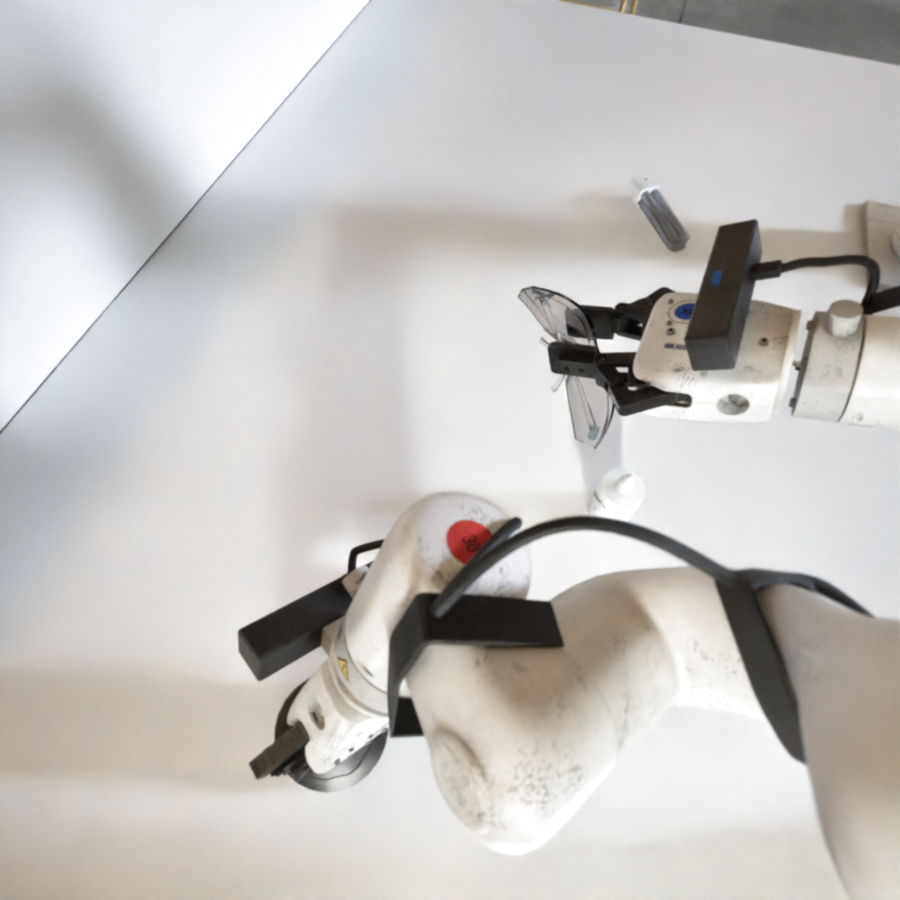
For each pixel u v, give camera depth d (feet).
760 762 1.680
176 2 2.349
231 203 2.823
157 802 1.583
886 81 3.592
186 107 2.569
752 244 1.299
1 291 1.990
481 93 3.377
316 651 1.793
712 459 2.186
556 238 2.774
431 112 3.264
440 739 0.782
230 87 2.809
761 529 2.049
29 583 1.869
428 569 0.840
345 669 1.087
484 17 3.830
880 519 2.084
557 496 2.087
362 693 1.081
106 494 2.033
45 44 1.890
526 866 1.538
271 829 1.560
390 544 0.886
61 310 2.247
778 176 3.074
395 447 2.167
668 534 2.027
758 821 1.607
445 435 2.200
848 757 0.446
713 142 3.209
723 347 1.165
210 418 2.204
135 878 1.498
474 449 2.174
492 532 0.921
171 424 2.185
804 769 1.675
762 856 1.566
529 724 0.734
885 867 0.416
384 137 3.132
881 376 1.193
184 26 2.425
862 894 0.434
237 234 2.715
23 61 1.838
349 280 2.590
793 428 2.269
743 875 1.544
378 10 3.830
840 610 0.588
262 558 1.936
